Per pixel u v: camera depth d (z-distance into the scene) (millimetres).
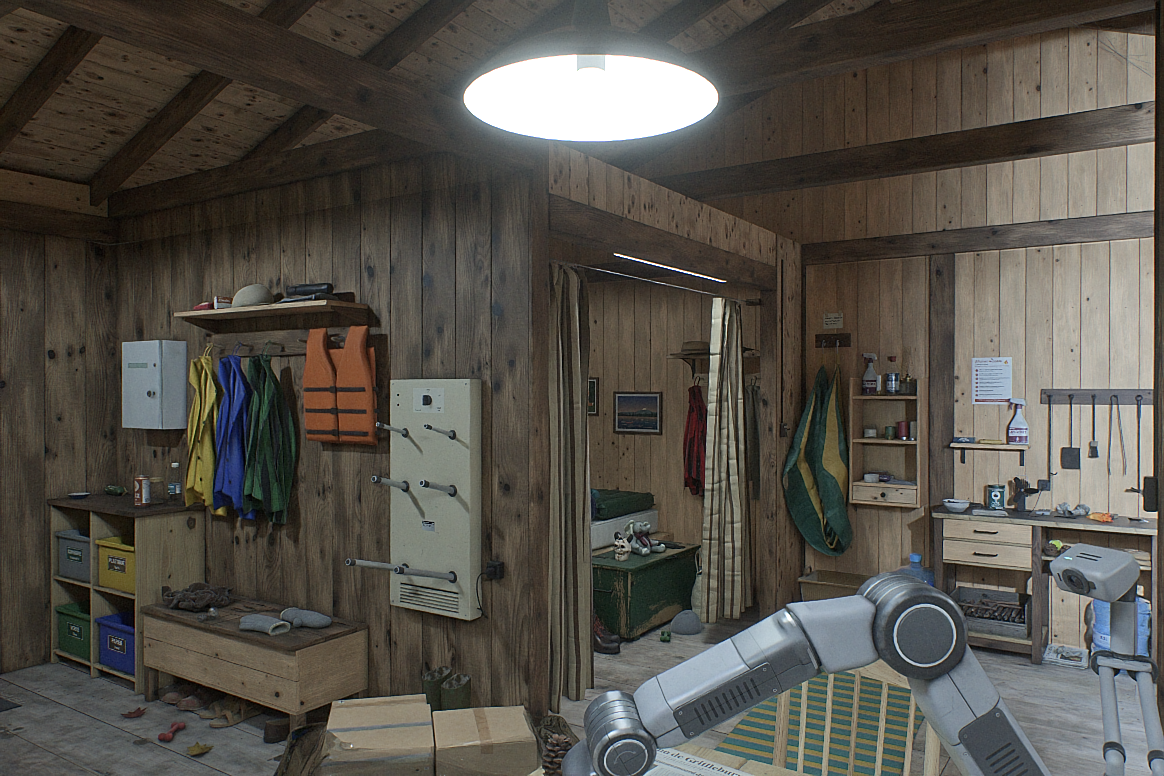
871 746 3502
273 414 3890
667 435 6278
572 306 3642
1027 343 4959
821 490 5389
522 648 3244
